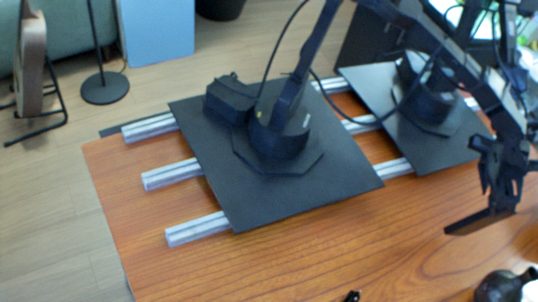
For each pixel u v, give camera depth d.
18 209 1.743
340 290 0.774
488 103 0.472
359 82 0.927
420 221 0.830
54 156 1.839
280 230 0.815
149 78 2.016
